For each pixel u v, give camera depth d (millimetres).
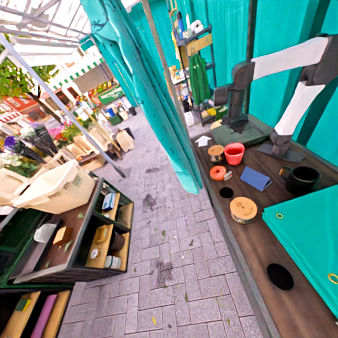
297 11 806
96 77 10048
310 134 995
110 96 9004
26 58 2454
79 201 1072
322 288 323
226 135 877
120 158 2705
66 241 890
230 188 633
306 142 1051
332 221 371
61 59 3389
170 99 582
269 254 436
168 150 323
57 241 861
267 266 409
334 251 333
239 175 680
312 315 330
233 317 799
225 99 494
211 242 1113
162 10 3571
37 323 1092
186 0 2398
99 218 1148
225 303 850
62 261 810
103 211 1426
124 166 2539
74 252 840
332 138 883
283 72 1038
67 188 970
